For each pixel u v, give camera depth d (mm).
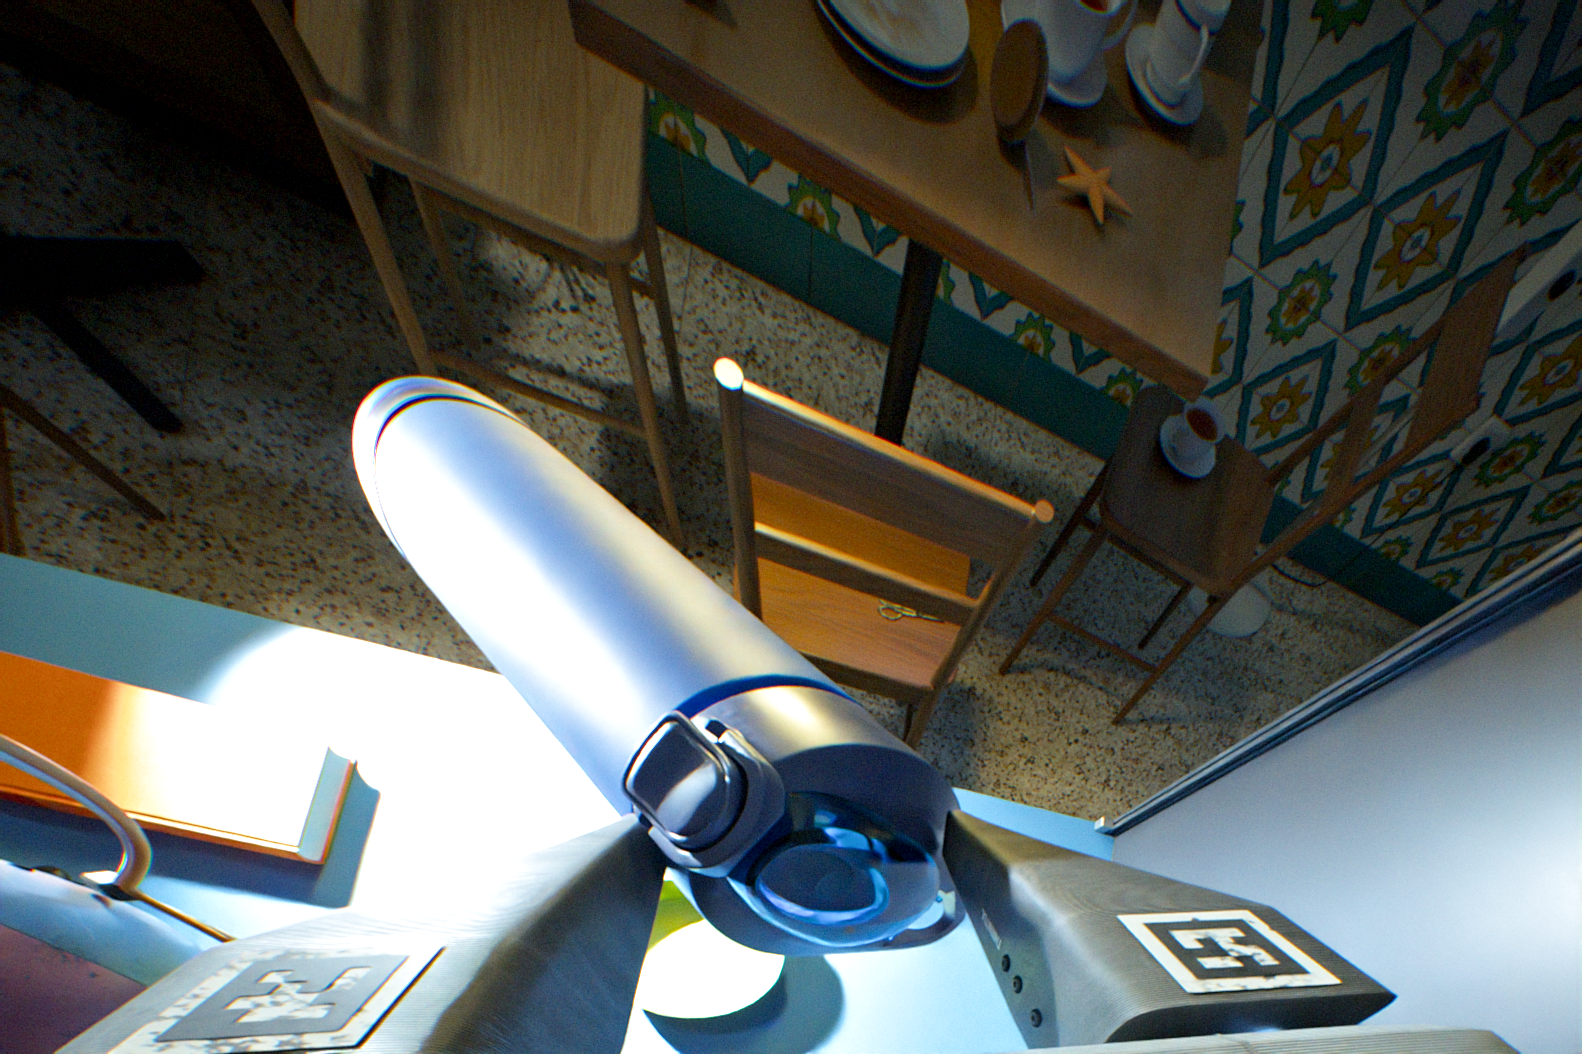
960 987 654
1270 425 1322
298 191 914
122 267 842
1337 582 1717
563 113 677
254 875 446
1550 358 1158
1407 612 1801
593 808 518
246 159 884
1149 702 1537
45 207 835
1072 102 571
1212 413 949
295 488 948
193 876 435
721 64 486
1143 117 617
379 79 622
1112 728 1506
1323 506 909
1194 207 646
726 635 93
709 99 496
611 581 98
